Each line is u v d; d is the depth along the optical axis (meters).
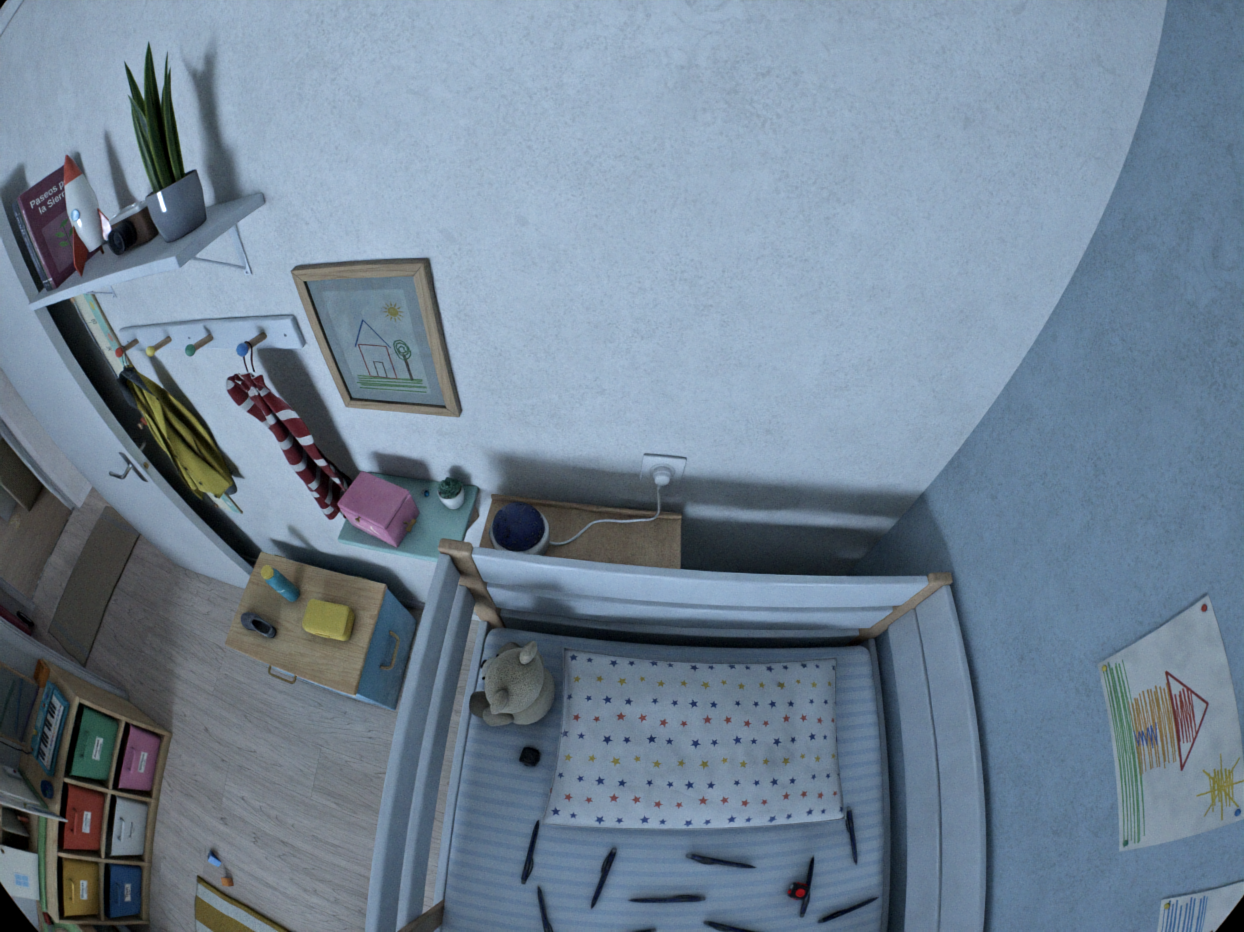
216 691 1.306
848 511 0.999
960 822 0.470
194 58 0.283
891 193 0.465
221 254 0.556
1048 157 0.356
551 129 0.454
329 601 1.323
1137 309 0.346
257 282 0.609
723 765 0.665
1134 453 0.364
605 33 0.361
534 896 0.551
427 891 0.996
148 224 0.401
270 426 0.744
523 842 0.625
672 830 0.661
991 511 0.684
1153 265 0.301
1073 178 0.361
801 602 0.805
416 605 1.723
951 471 0.827
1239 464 0.180
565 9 0.338
